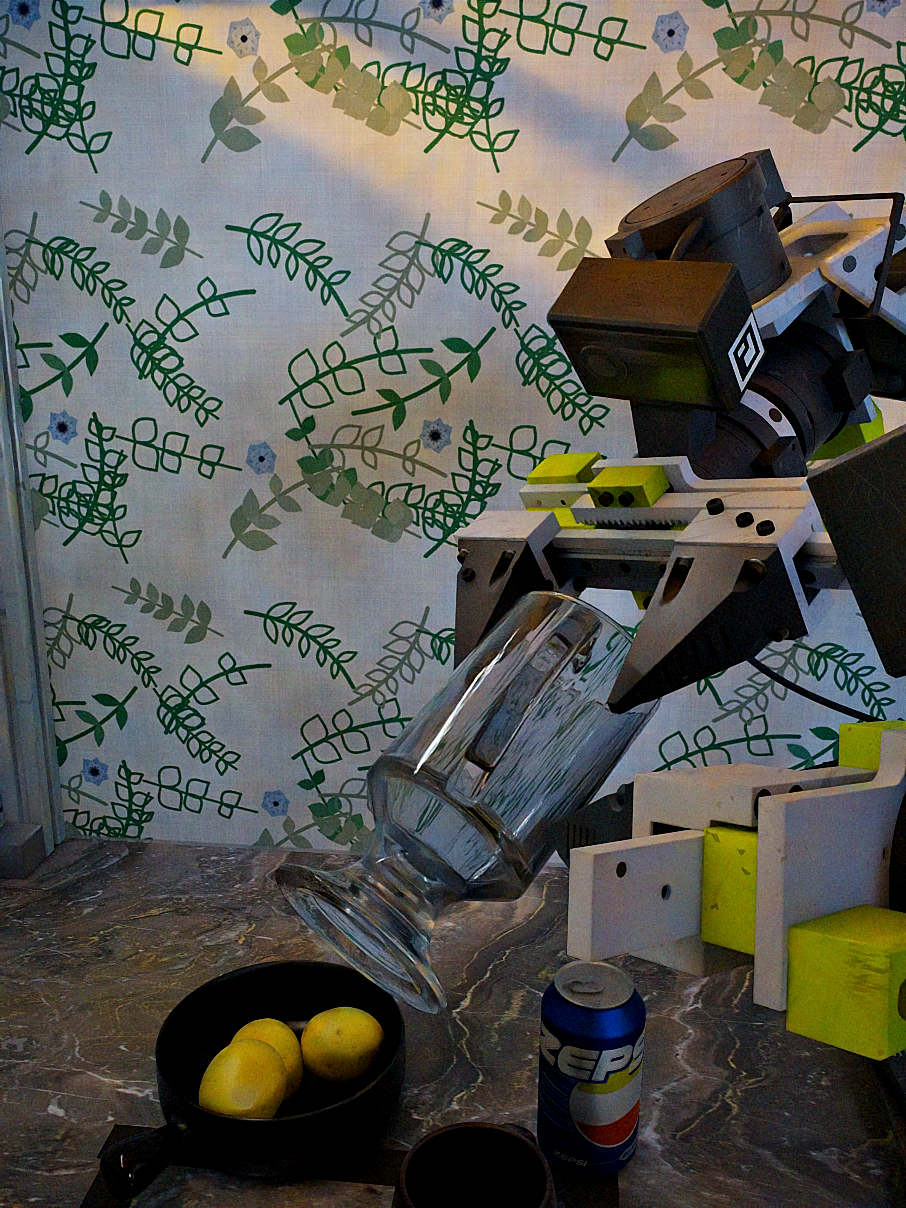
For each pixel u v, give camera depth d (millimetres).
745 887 219
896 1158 688
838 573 373
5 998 835
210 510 966
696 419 426
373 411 927
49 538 989
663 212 446
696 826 231
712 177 456
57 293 926
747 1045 790
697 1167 680
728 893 221
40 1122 712
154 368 936
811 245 501
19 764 1023
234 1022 780
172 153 885
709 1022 814
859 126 828
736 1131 709
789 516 377
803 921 215
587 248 873
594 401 906
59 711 1038
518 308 891
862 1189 665
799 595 378
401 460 936
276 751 1026
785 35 816
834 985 204
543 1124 674
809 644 945
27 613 981
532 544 455
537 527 456
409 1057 775
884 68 816
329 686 1002
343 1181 667
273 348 921
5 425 930
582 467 475
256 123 872
